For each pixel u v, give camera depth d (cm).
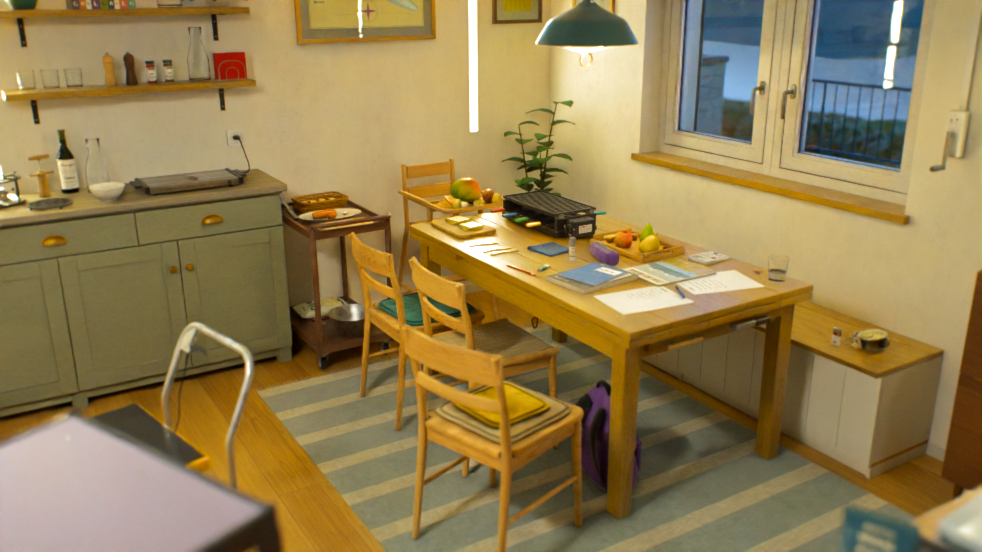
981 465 296.7
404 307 384.2
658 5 455.5
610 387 322.0
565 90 522.3
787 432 369.0
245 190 404.5
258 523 131.5
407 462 348.4
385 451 356.8
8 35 378.8
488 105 515.7
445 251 383.6
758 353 371.6
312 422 381.0
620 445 301.4
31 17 364.4
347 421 381.7
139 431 243.9
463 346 347.4
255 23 432.5
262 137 449.4
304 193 469.4
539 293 323.6
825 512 313.9
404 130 491.0
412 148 496.6
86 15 374.8
